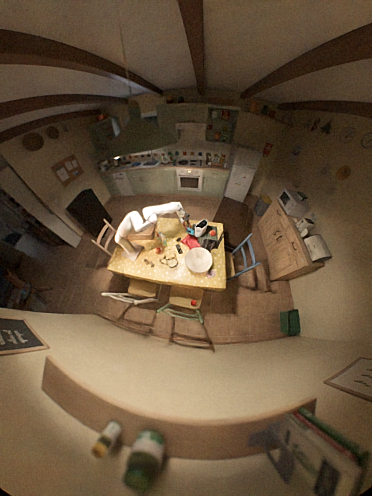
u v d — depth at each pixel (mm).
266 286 1576
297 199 1213
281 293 1476
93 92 569
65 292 1461
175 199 2855
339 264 671
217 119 1381
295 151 1246
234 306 1450
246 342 1095
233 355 776
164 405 219
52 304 1278
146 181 2540
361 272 398
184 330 1291
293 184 1423
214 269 1046
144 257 1125
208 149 2127
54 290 1443
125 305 1463
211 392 317
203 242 1200
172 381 401
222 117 1400
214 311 1430
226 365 603
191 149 2184
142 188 2739
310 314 905
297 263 1088
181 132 1855
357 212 462
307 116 719
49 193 1202
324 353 354
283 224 1438
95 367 332
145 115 1595
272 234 1732
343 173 539
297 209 1228
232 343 1106
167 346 939
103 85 509
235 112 1286
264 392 248
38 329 331
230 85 786
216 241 1223
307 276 1140
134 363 510
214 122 1572
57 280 1572
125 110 1391
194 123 1424
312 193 1089
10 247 1421
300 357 456
